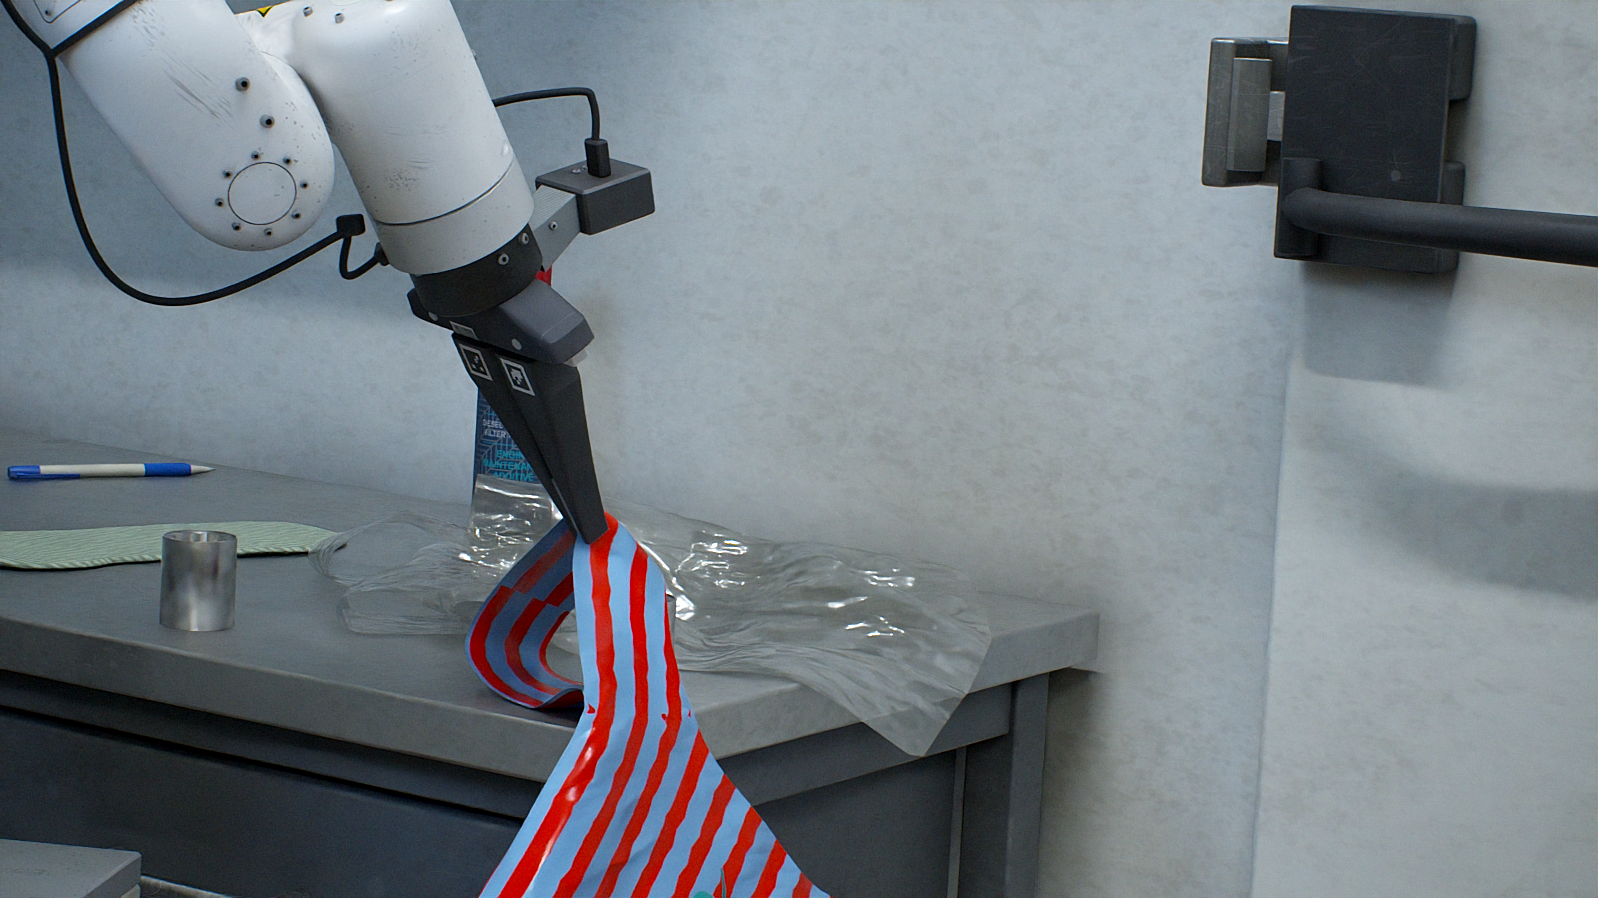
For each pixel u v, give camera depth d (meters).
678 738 1.994
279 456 2.722
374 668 2.067
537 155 2.581
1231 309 2.315
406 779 2.054
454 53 1.856
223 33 1.764
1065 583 2.392
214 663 2.073
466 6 2.603
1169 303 2.337
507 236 1.894
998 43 2.386
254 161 1.785
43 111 2.816
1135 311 2.350
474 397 2.626
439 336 2.638
